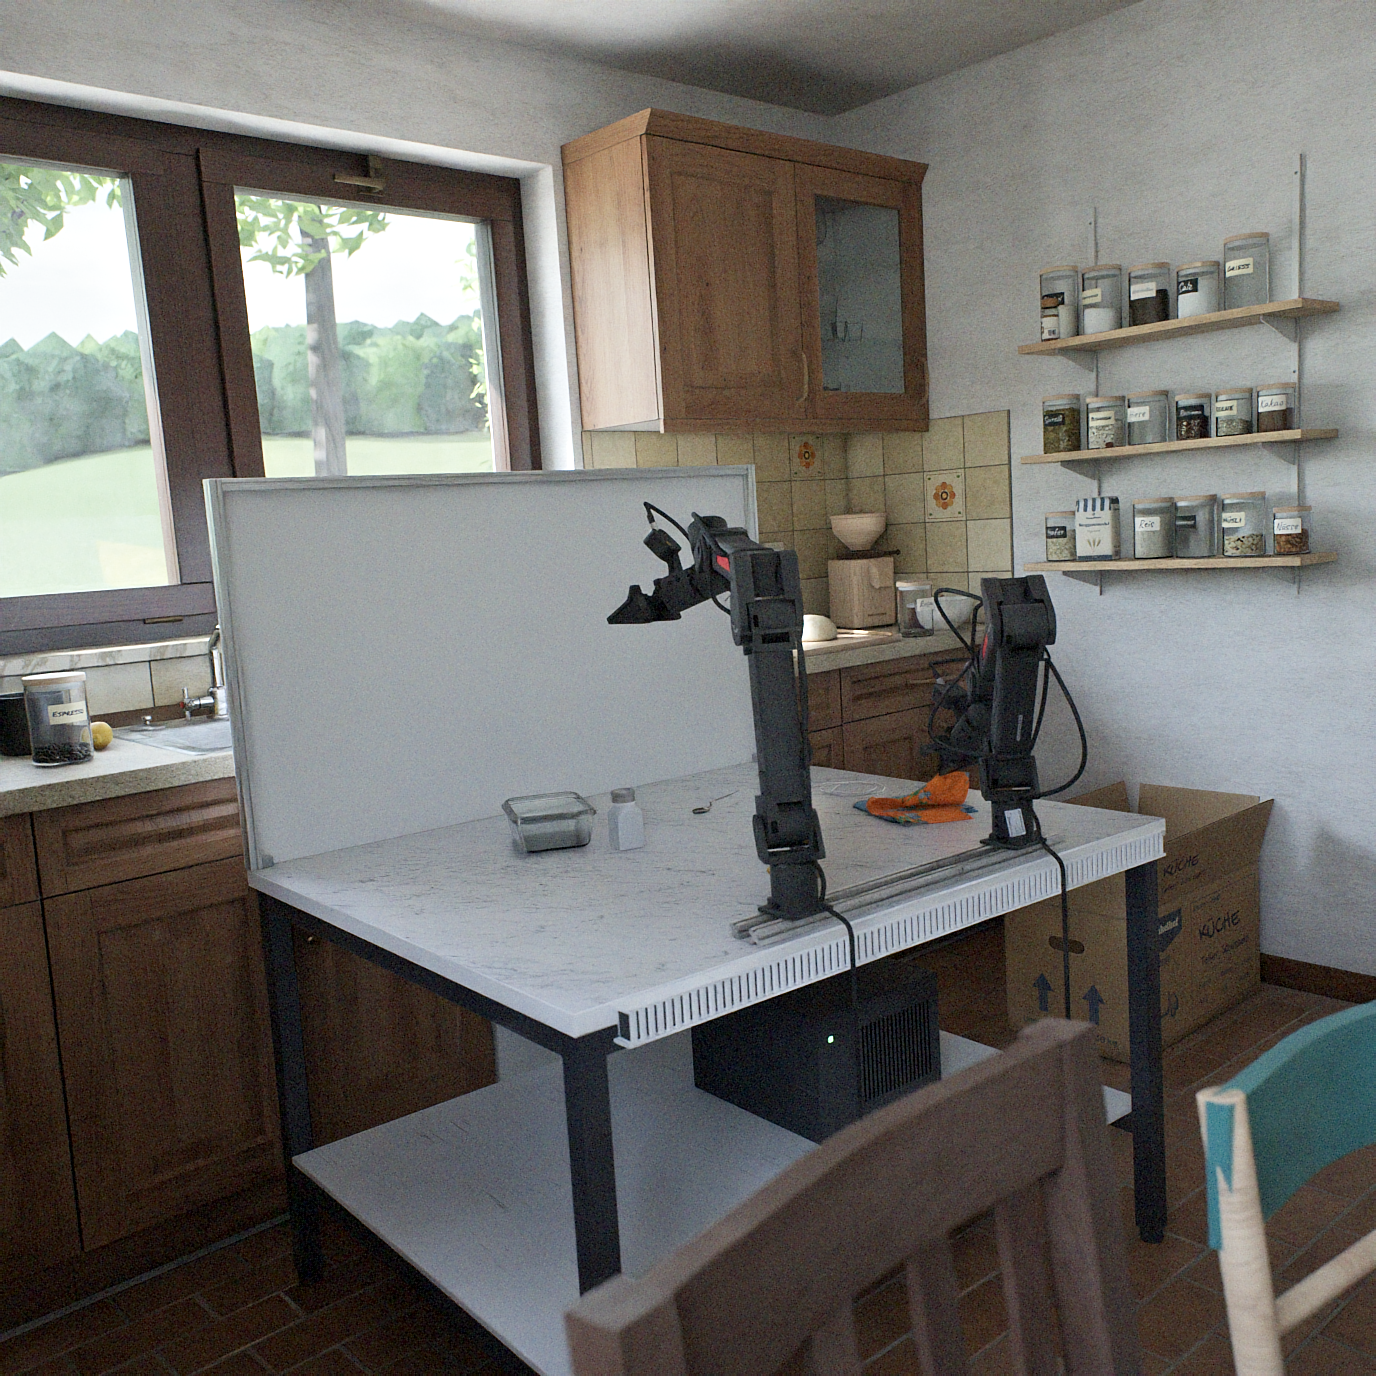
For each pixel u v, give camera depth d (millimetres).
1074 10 3327
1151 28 3291
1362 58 2954
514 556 2495
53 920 2138
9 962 2099
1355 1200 2352
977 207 3716
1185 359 3329
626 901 1878
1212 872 3105
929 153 3811
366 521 2306
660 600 2014
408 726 2379
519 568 2503
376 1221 2014
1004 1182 779
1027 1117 790
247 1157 2377
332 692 2286
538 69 3350
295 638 2239
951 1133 745
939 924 1787
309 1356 2084
